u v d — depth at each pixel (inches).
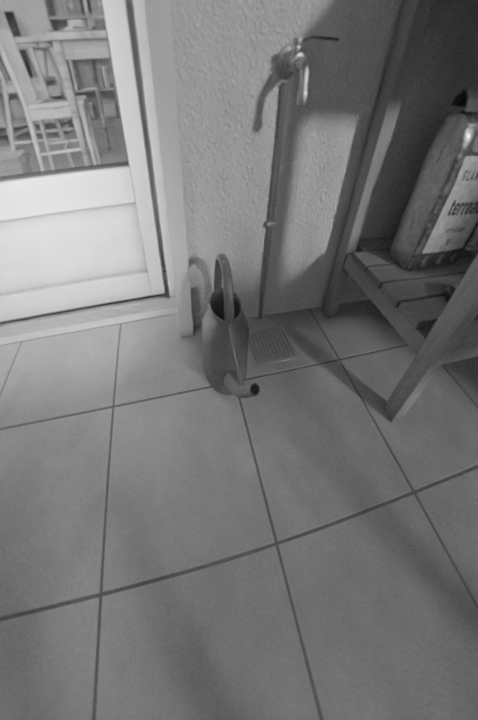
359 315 40.33
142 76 27.01
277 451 26.69
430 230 26.10
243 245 32.05
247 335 28.18
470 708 15.34
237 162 26.15
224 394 30.59
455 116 21.49
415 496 23.81
